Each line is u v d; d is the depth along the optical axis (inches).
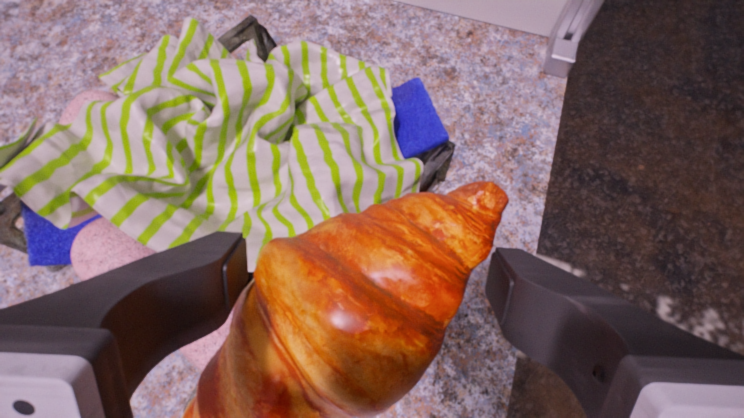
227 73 11.06
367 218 4.93
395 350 4.22
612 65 57.13
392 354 4.22
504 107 17.31
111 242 9.88
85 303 3.26
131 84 13.00
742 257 45.28
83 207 9.65
